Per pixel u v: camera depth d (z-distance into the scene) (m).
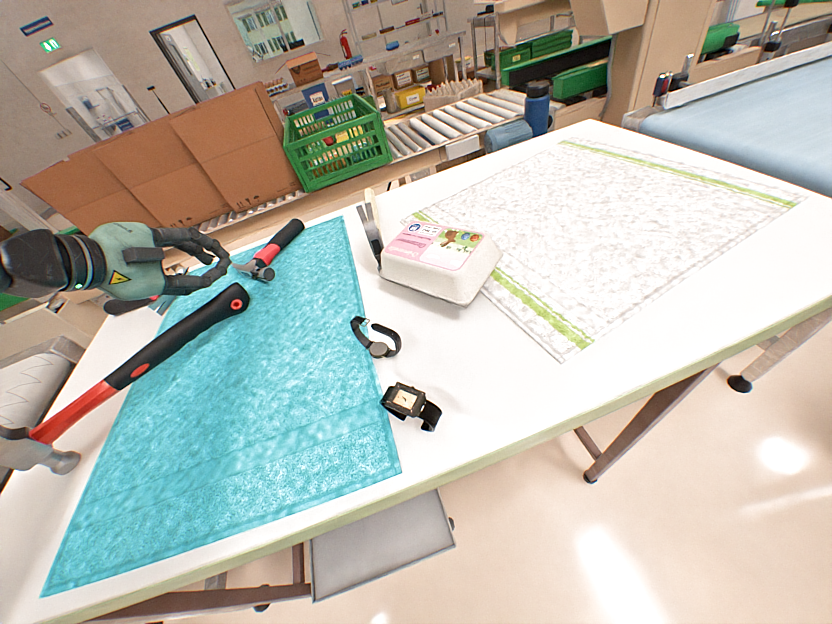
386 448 0.284
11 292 0.256
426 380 0.328
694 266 0.340
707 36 1.247
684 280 0.335
